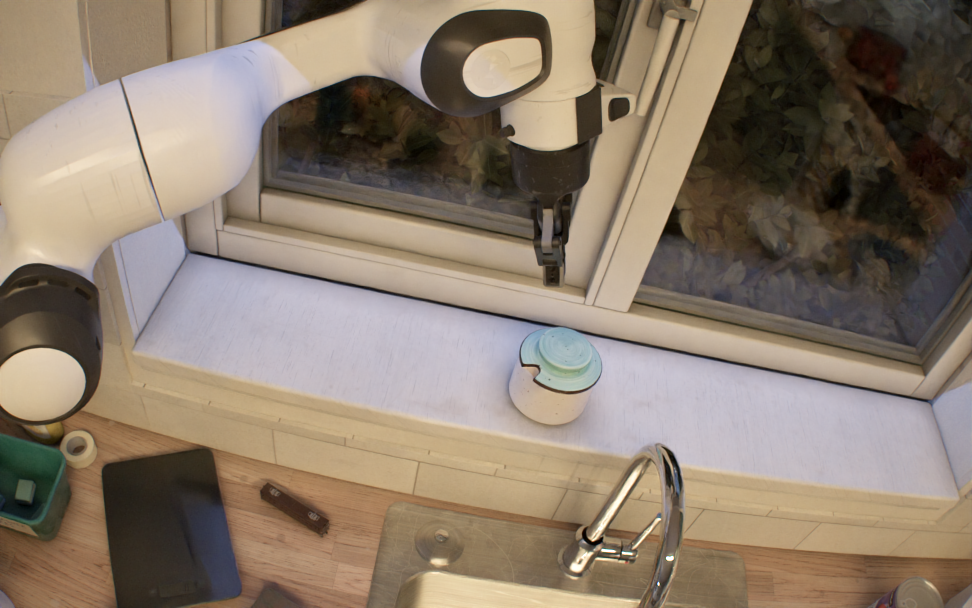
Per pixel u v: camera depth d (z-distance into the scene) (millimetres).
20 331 382
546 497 949
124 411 936
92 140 395
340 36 570
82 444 913
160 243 859
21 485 824
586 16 553
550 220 668
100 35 580
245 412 896
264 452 953
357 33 579
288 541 891
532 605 941
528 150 637
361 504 954
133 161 408
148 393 895
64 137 391
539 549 950
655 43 664
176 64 440
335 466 953
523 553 942
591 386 819
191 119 422
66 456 876
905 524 945
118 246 741
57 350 401
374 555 902
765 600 938
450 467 921
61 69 571
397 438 904
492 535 954
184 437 958
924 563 1015
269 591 803
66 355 407
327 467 957
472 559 922
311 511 904
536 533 967
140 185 418
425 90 526
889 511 936
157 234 843
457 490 959
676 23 642
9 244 413
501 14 511
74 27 540
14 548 773
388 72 580
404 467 933
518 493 948
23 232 399
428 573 901
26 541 786
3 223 443
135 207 426
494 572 913
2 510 804
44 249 407
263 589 833
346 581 867
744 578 958
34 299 391
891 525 948
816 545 997
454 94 523
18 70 572
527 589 911
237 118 451
